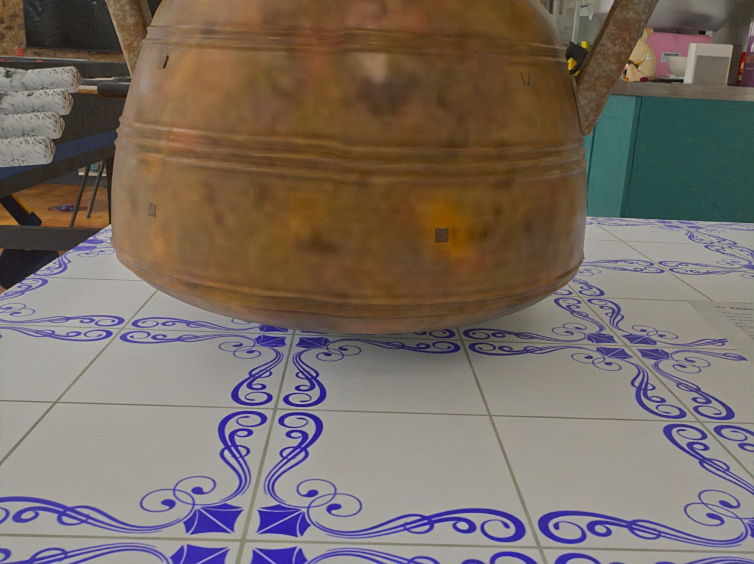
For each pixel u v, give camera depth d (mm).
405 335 494
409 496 308
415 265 364
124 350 446
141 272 413
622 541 285
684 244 813
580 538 285
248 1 367
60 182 5453
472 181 366
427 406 391
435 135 359
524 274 395
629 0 431
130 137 409
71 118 1974
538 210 393
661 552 279
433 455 342
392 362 447
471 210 369
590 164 2661
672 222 938
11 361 422
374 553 271
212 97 368
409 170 357
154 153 390
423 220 361
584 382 432
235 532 279
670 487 324
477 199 370
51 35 5411
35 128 413
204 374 417
